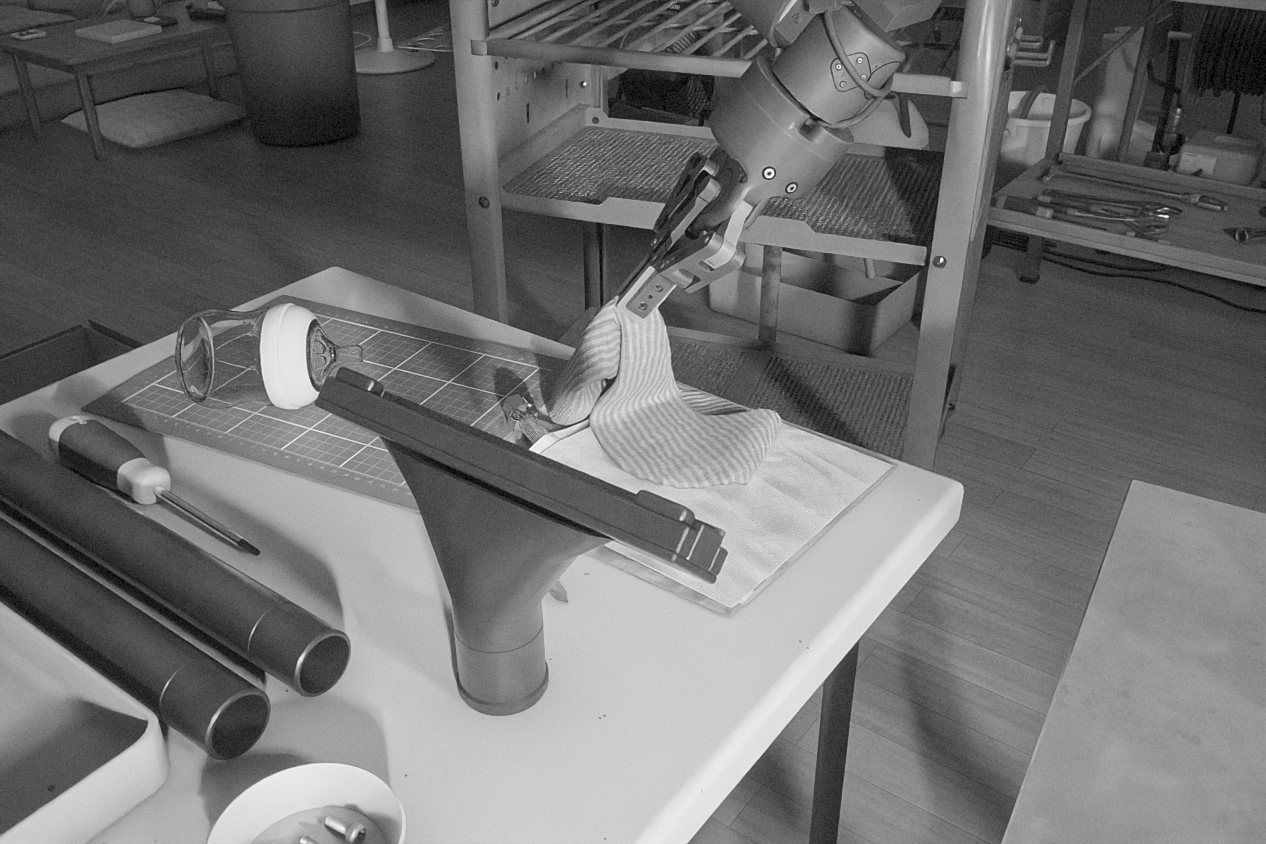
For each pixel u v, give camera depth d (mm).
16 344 2304
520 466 514
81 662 565
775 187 663
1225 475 1883
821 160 659
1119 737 584
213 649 624
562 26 1759
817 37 635
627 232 2804
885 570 683
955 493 753
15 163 3272
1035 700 1449
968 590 1634
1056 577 1658
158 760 532
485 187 1537
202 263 2651
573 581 672
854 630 659
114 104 3568
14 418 835
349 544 704
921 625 1571
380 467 773
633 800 535
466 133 1507
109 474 739
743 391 1846
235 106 3580
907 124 2909
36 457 719
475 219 1567
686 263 678
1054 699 607
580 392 758
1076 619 1580
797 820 1291
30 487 697
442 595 662
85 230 2830
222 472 773
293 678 574
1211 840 529
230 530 700
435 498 548
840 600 657
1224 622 658
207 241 2765
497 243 1583
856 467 767
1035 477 1880
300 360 798
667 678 603
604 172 1683
